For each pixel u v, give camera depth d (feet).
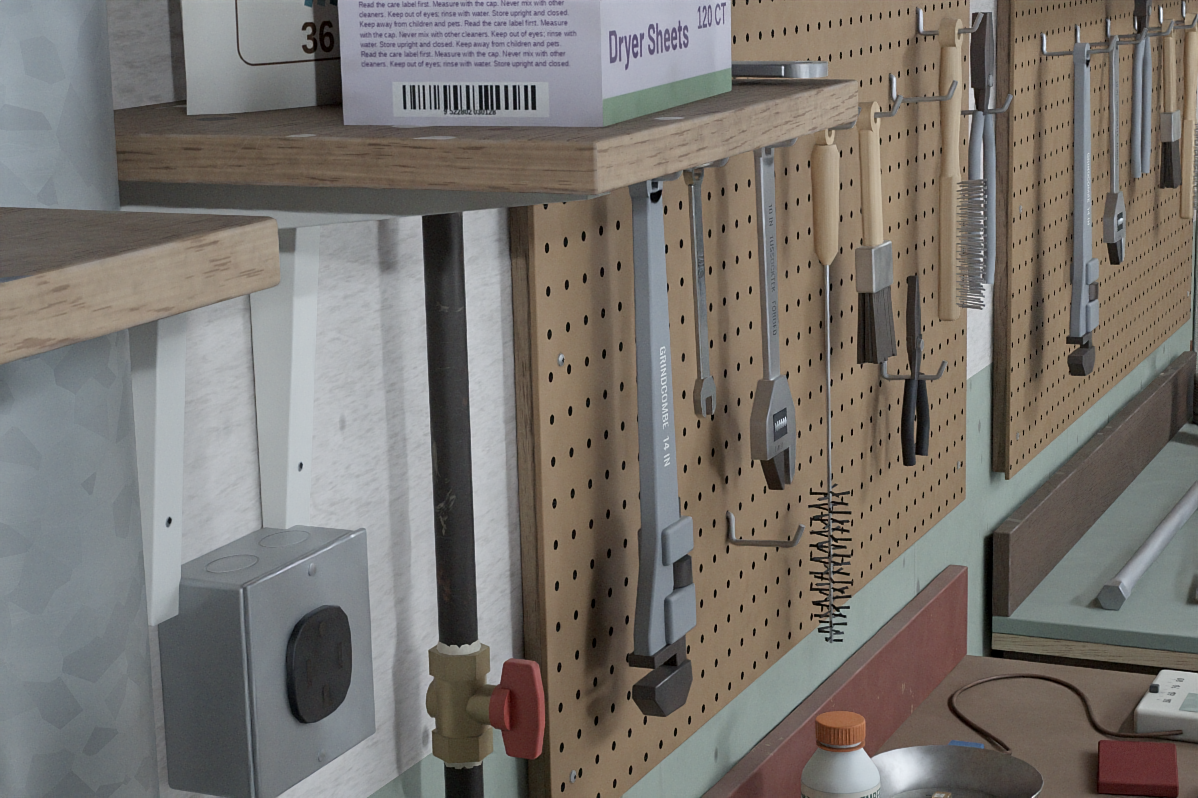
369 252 3.945
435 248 3.945
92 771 2.747
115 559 2.743
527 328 4.443
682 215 5.019
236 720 3.412
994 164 6.902
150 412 3.284
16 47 2.555
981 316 7.614
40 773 2.710
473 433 4.341
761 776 5.725
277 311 3.592
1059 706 6.953
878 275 5.855
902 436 6.322
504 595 4.504
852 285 6.125
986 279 6.957
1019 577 7.918
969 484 7.610
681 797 5.430
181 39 3.405
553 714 4.574
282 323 3.592
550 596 4.526
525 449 4.498
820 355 5.922
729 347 5.328
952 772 6.302
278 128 2.891
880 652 6.578
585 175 2.647
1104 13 8.670
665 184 4.922
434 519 4.070
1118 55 8.241
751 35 5.330
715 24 3.229
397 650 4.124
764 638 5.671
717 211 5.206
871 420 6.351
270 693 3.422
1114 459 9.240
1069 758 6.528
